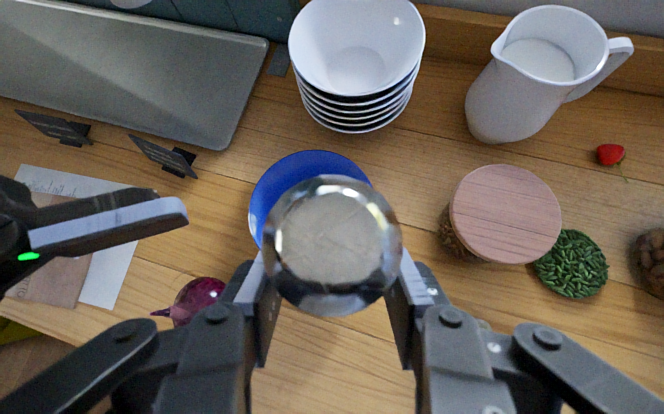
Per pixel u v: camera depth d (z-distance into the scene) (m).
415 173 0.407
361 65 0.361
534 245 0.279
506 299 0.356
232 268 0.397
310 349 0.362
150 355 0.066
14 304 0.414
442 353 0.062
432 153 0.412
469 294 0.361
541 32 0.315
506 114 0.327
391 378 0.346
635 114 0.399
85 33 0.527
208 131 0.451
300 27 0.330
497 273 0.364
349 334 0.362
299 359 0.361
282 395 0.352
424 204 0.395
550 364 0.059
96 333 0.392
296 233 0.069
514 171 0.299
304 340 0.366
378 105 0.347
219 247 0.406
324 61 0.362
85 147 0.470
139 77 0.490
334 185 0.074
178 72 0.485
